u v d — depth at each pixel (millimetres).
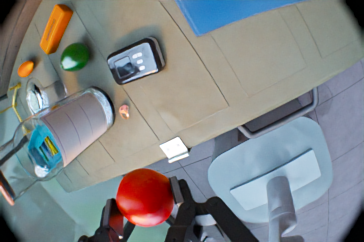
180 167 1062
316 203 919
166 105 306
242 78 255
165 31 255
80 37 294
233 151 584
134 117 334
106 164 417
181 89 288
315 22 182
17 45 397
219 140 727
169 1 234
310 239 1095
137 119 334
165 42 262
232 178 631
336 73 203
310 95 693
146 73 266
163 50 269
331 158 770
